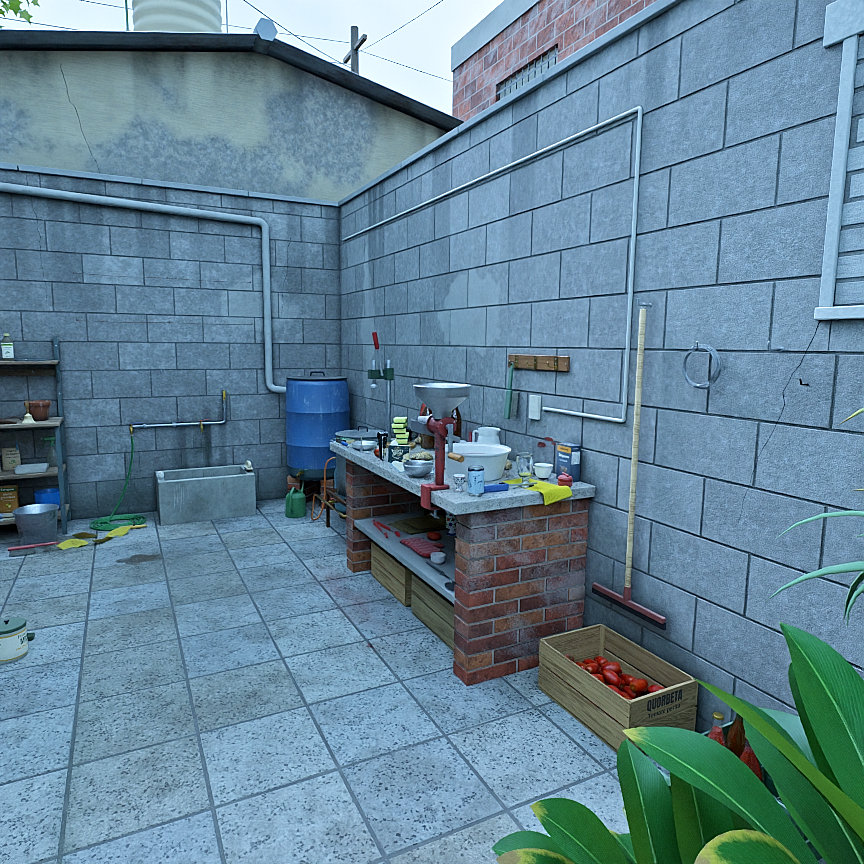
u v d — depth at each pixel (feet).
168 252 16.079
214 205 16.437
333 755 6.931
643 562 8.014
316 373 18.264
